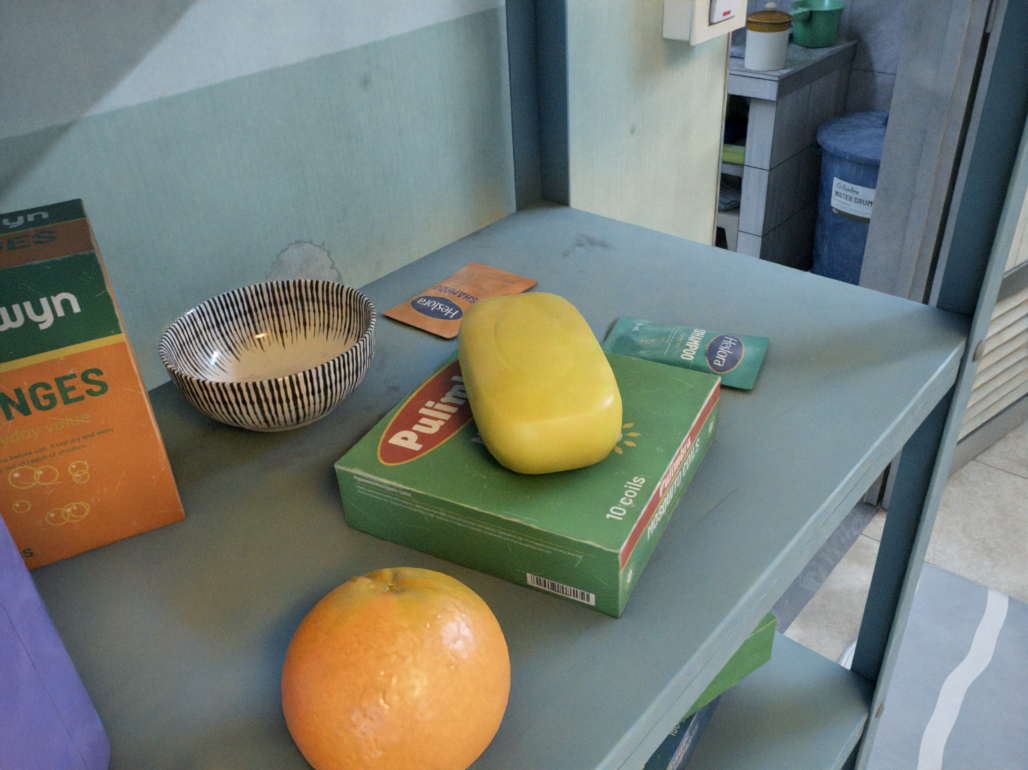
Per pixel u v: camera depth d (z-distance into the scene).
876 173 2.327
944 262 1.640
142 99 0.448
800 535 0.369
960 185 1.562
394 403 0.463
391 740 0.245
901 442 0.452
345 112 0.545
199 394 0.413
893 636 0.619
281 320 0.496
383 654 0.249
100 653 0.333
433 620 0.258
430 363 0.494
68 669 0.267
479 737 0.259
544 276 0.577
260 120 0.503
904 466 0.583
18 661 0.237
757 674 0.697
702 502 0.388
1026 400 2.157
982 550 1.869
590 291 0.557
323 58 0.520
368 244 0.595
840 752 0.638
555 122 0.647
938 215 1.614
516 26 0.606
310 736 0.253
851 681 0.687
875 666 0.678
